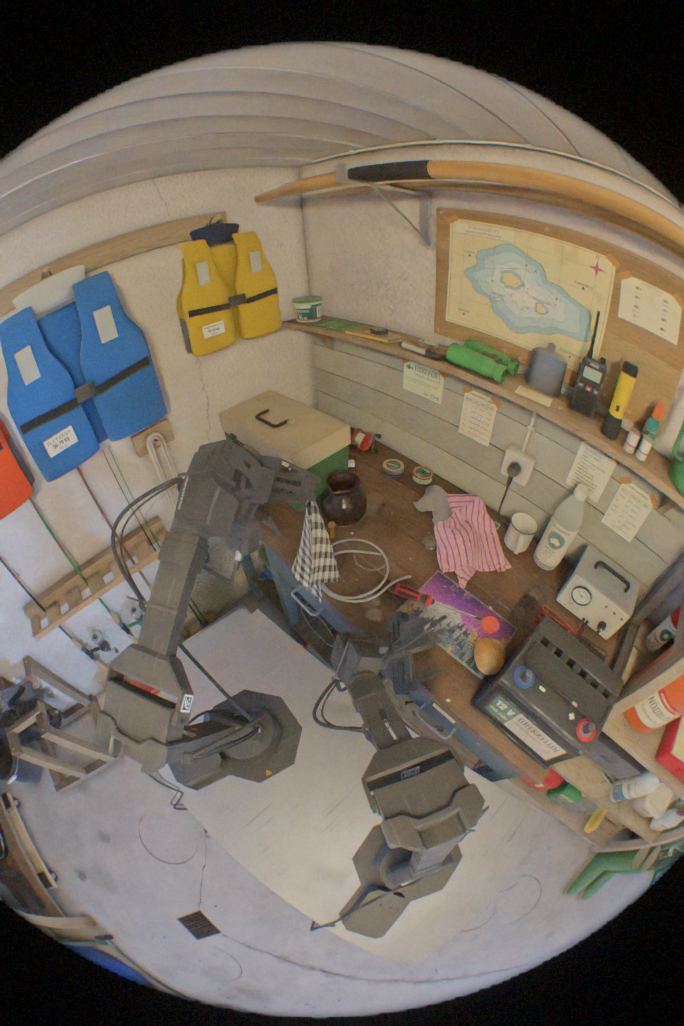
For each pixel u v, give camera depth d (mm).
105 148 227
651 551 595
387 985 368
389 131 382
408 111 256
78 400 702
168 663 311
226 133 348
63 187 306
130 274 702
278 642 812
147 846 943
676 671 323
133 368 767
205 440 1224
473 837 451
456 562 861
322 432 974
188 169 540
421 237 660
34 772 1041
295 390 1368
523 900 618
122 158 308
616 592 622
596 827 667
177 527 360
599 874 519
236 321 946
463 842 448
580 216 337
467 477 1039
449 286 712
